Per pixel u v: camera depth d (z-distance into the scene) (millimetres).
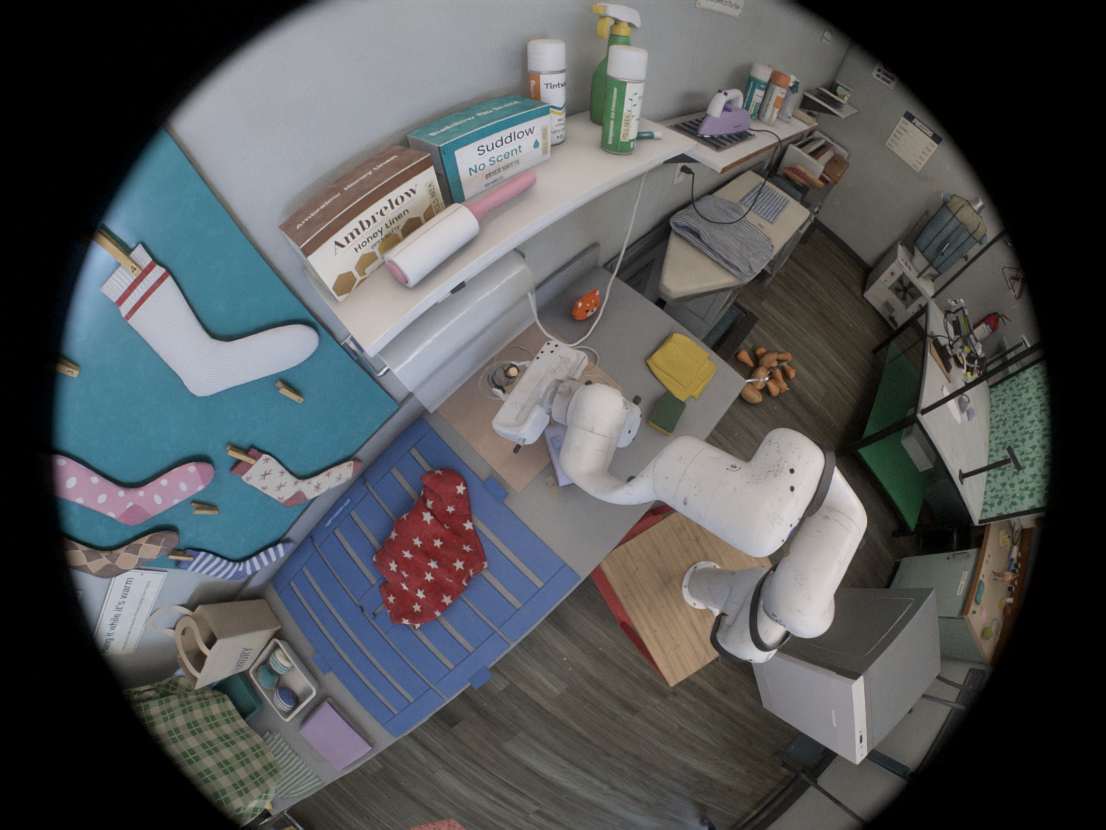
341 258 320
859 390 1917
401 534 751
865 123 1161
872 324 2103
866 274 2291
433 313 554
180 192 149
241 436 457
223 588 612
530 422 592
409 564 742
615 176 427
